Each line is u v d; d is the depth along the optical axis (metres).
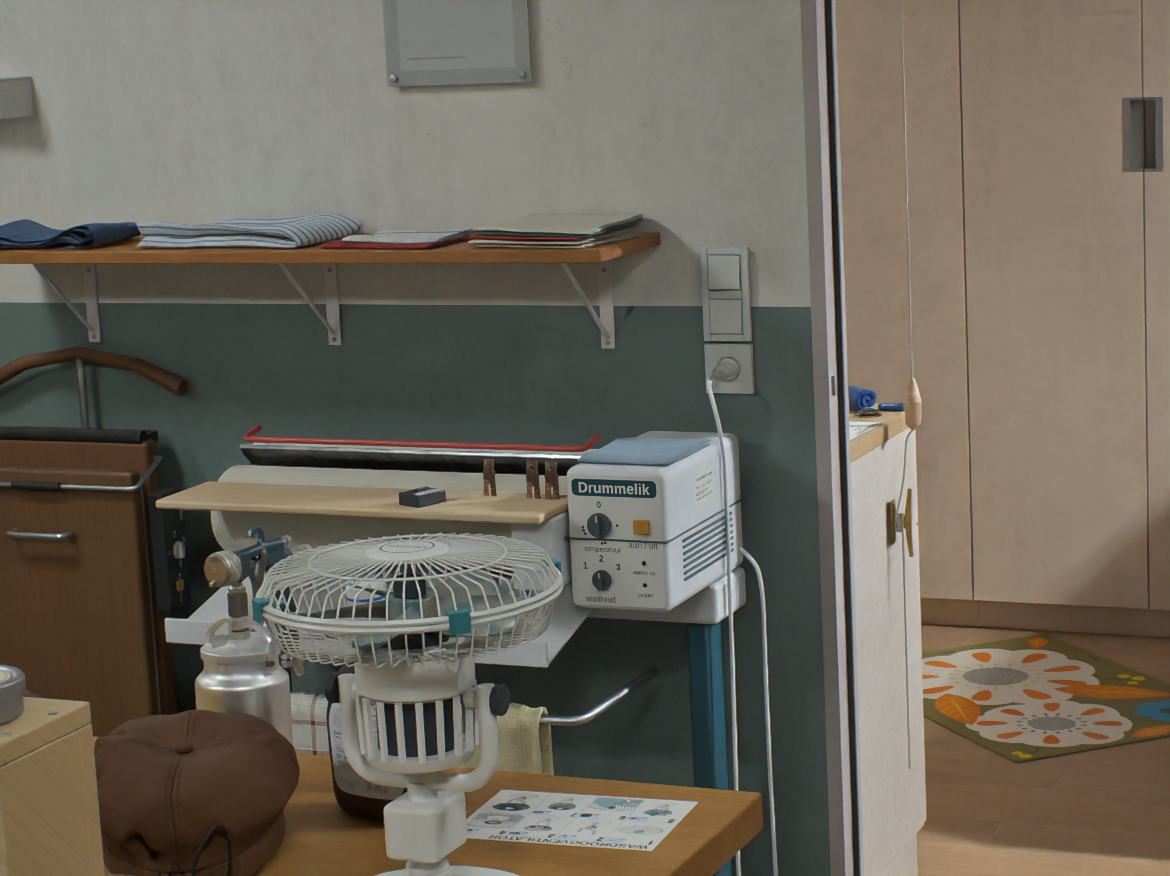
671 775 4.393
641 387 4.287
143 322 4.650
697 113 4.162
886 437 4.663
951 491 6.694
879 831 4.701
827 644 4.236
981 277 6.561
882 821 4.716
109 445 4.569
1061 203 6.447
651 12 4.162
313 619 2.158
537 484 4.014
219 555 2.663
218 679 2.670
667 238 4.221
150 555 4.576
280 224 4.275
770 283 4.164
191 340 4.617
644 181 4.219
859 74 6.593
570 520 3.964
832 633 4.229
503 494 4.064
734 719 4.164
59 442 4.611
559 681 4.446
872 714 4.645
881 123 6.593
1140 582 6.539
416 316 4.429
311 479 4.260
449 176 4.357
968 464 6.663
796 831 4.319
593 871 2.424
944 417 6.666
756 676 4.298
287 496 4.135
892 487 4.721
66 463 4.612
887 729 4.730
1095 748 5.703
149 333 4.650
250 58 4.468
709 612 4.110
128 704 4.589
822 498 4.194
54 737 2.031
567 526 3.984
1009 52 6.431
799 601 4.243
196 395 4.634
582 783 2.689
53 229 4.588
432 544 2.265
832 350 4.166
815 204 4.110
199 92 4.520
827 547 4.206
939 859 5.062
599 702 4.423
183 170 4.561
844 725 4.271
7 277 4.750
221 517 4.299
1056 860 5.024
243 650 2.677
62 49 4.615
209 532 4.675
